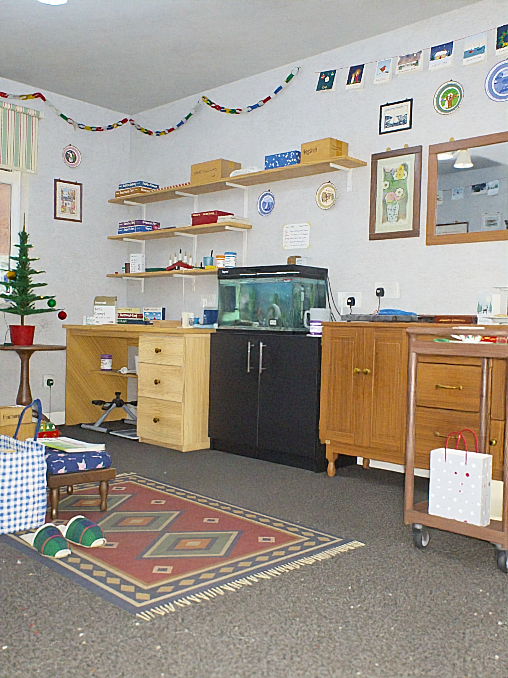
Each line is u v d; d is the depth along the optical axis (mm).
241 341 3905
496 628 1754
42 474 2466
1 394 4644
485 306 3165
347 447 3371
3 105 4467
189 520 2624
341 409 3370
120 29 3763
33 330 4379
